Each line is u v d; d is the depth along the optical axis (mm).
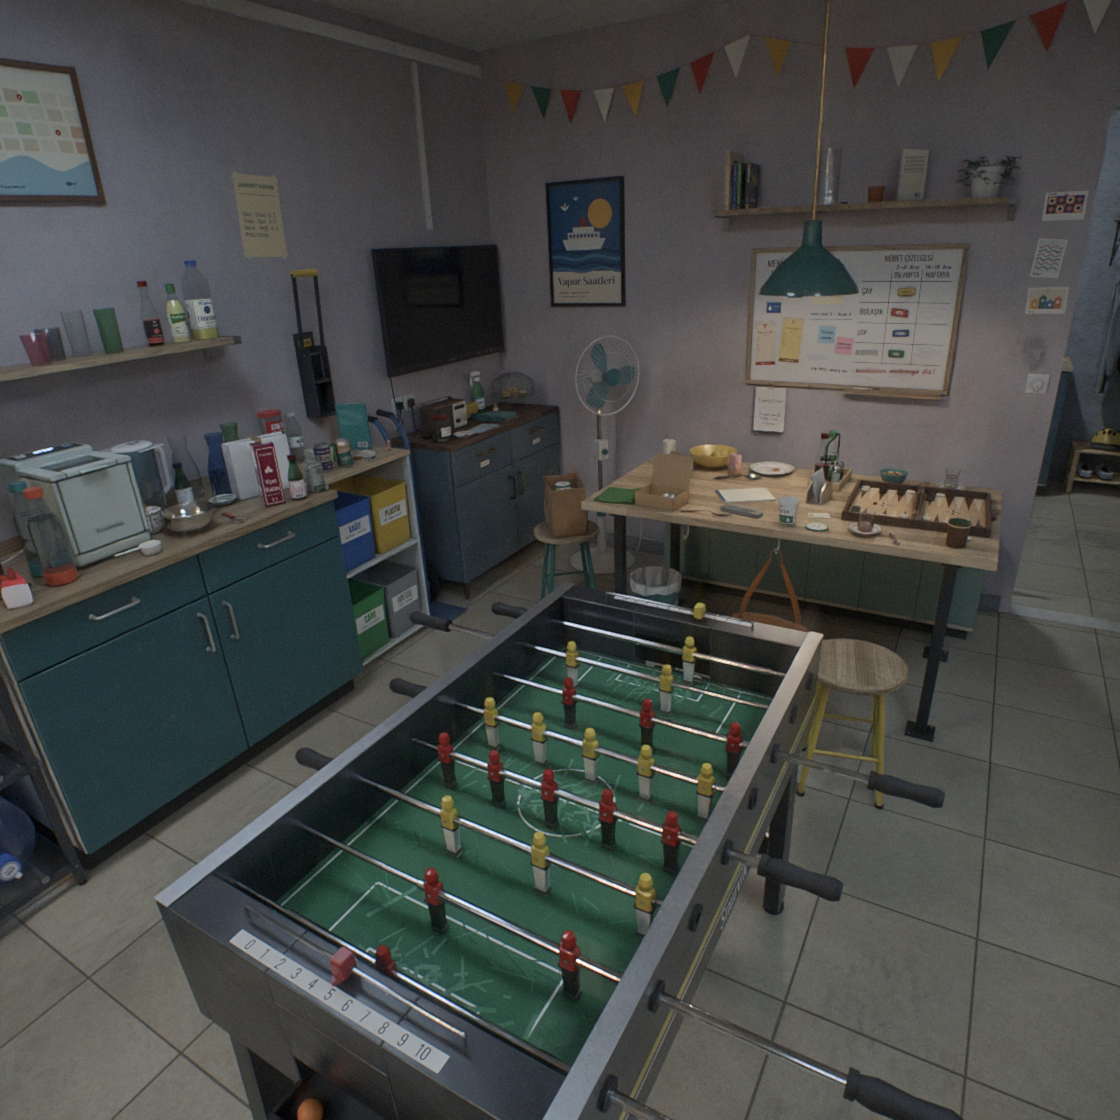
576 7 3130
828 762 2557
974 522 2553
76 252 2298
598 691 1745
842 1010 1719
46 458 2142
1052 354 3021
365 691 3106
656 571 3520
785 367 3584
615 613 1835
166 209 2525
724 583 3765
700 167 3442
